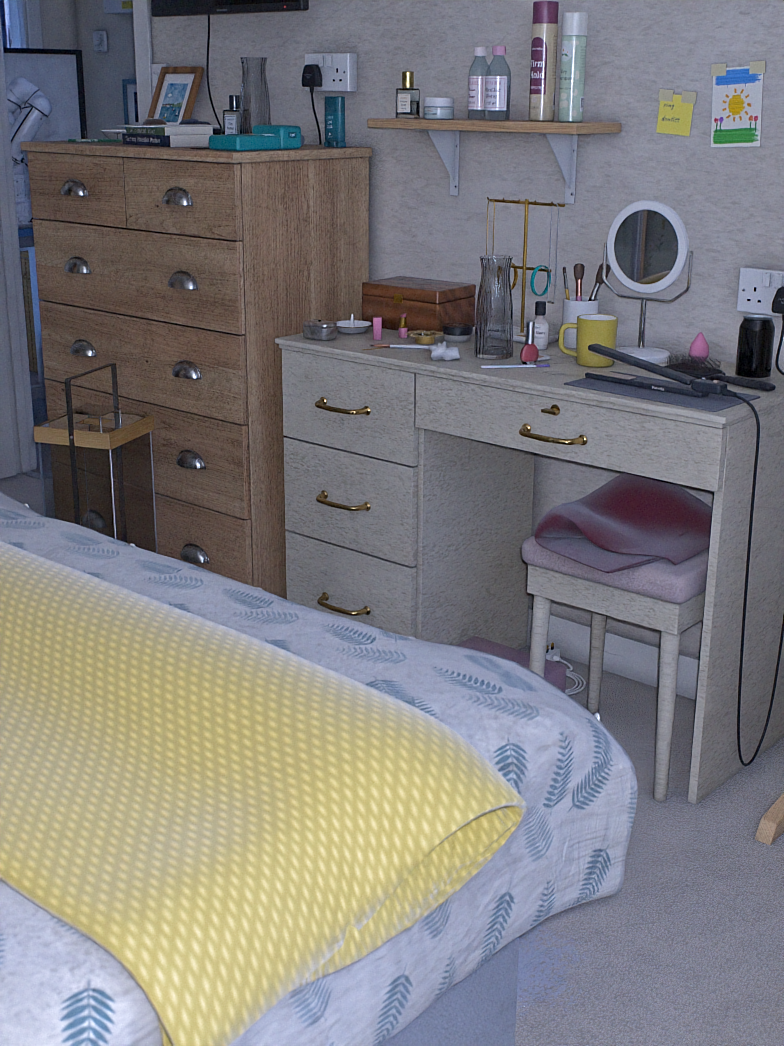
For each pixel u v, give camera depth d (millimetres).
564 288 2941
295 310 3120
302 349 2890
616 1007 1961
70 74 5406
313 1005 1209
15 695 1408
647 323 2824
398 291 2998
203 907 1066
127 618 1473
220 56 3475
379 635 1621
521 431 2509
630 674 3051
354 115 3222
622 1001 1974
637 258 2687
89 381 3425
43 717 1362
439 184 3101
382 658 1550
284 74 3341
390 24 3087
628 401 2368
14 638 1493
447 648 1644
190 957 1035
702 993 1992
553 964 2056
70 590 1554
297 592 3097
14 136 4669
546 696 1507
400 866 1159
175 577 1797
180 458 3216
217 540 3232
